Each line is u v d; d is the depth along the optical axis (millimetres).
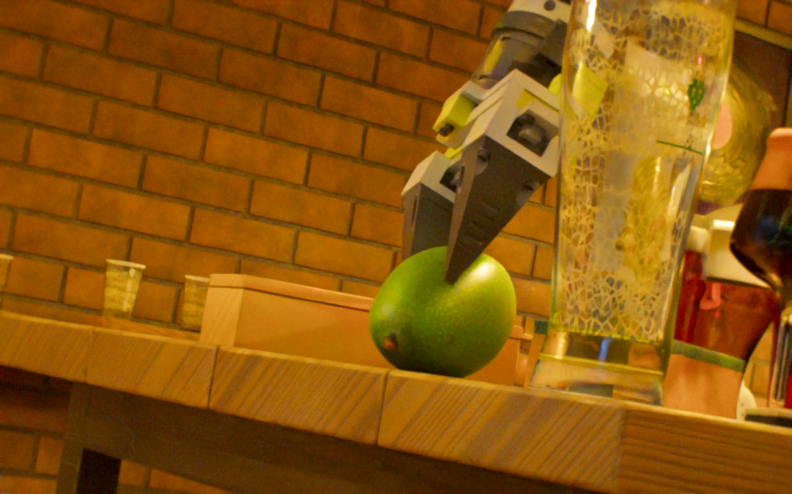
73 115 3090
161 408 970
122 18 3144
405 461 764
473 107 912
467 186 854
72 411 1071
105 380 942
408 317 857
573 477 607
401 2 3463
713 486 615
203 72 3229
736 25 3929
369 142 3427
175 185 3201
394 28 3455
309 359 770
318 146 3364
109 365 941
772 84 4007
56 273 3076
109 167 3129
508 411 645
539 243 3663
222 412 828
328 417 747
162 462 957
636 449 595
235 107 3266
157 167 3181
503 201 848
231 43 3260
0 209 3020
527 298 3641
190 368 861
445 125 914
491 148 840
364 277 3425
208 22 3233
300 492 832
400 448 699
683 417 606
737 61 3946
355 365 739
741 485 622
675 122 768
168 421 960
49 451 3072
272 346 1052
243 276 1048
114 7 3129
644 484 597
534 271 3650
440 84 3516
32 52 3045
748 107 3966
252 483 871
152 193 3182
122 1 3138
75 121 3092
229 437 899
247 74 3279
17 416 3039
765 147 3997
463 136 921
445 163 960
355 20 3406
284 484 845
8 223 3026
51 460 3074
